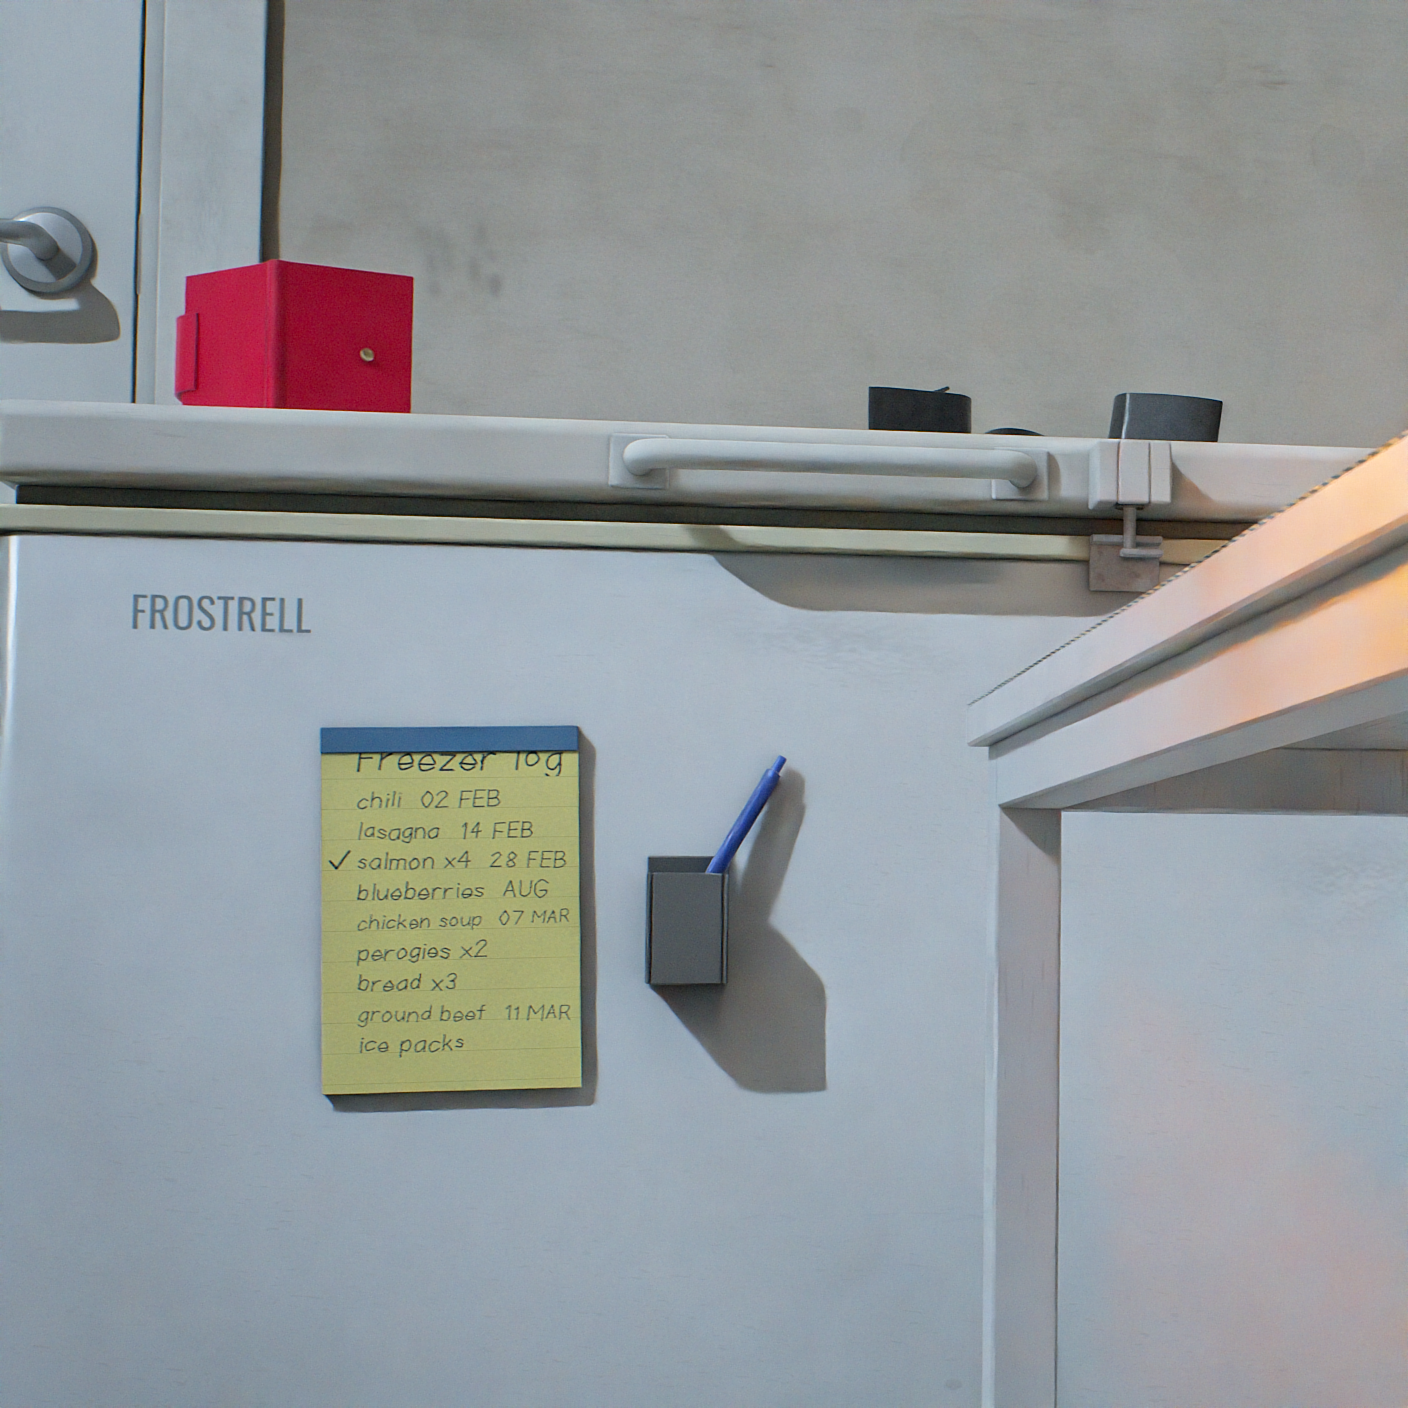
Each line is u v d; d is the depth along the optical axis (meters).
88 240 2.154
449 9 2.216
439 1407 1.561
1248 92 2.326
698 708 1.606
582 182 2.227
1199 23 2.322
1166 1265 1.635
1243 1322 1.642
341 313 1.648
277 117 2.189
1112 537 1.640
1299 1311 1.648
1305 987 1.659
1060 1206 1.627
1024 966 1.459
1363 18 2.347
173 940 1.550
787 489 1.618
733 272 2.244
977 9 2.290
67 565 1.551
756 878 1.607
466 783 1.576
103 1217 1.535
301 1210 1.554
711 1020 1.598
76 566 1.552
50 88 2.161
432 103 2.210
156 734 1.554
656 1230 1.586
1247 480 1.665
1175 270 2.307
